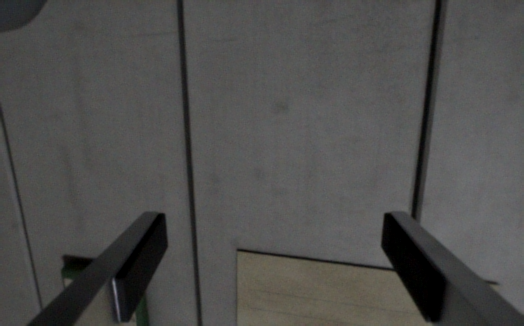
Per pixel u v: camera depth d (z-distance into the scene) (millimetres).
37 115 322
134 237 87
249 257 313
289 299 316
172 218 322
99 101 305
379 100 258
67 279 347
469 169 258
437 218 272
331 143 274
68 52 299
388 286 293
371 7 243
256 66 270
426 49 243
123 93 298
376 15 243
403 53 246
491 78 239
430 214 273
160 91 291
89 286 67
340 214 288
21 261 376
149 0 273
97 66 297
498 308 61
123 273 74
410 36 242
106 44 290
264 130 282
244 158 292
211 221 314
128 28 282
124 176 320
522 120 242
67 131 320
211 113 287
